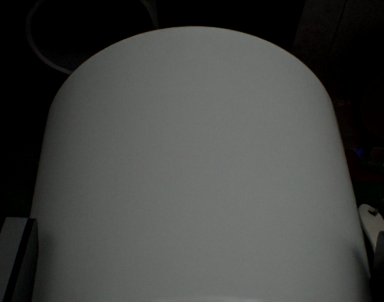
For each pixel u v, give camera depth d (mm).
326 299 200
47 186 237
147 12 502
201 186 211
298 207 215
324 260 208
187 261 196
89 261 204
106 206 213
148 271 195
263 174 217
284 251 203
